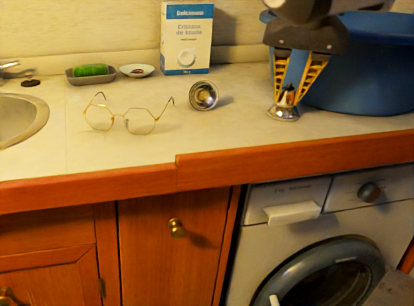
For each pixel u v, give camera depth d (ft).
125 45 2.929
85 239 1.864
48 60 2.833
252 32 3.077
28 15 2.666
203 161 1.602
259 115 2.097
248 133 1.882
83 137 1.869
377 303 1.544
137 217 1.853
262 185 1.962
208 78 2.755
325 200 2.138
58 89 2.573
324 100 2.104
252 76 2.796
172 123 2.009
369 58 1.824
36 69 2.851
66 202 1.573
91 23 2.787
